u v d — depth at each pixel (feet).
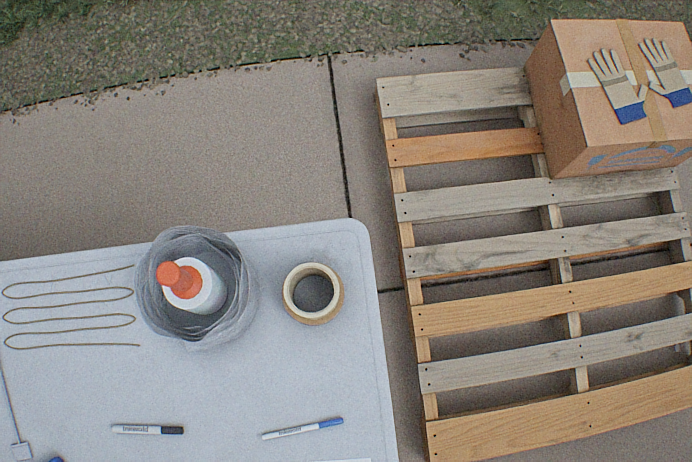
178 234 5.999
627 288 5.470
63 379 3.314
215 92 6.352
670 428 5.517
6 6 6.690
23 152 6.217
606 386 5.589
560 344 5.356
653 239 5.581
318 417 3.282
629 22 5.038
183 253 3.491
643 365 5.681
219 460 3.222
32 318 3.396
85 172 6.154
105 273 3.463
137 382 3.319
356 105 6.311
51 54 6.487
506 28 6.532
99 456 3.213
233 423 3.272
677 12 6.667
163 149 6.206
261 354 3.361
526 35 6.515
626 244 5.569
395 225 5.957
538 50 5.460
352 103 6.316
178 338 3.379
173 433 3.211
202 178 6.131
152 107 6.319
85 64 6.436
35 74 6.430
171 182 6.123
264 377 3.332
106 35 6.526
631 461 5.450
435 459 5.129
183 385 3.318
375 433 3.261
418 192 5.683
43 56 6.484
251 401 3.301
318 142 6.216
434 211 5.642
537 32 6.527
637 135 4.768
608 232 5.597
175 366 3.342
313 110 6.298
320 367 3.346
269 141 6.220
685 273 5.499
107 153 6.201
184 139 6.230
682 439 5.483
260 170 6.149
